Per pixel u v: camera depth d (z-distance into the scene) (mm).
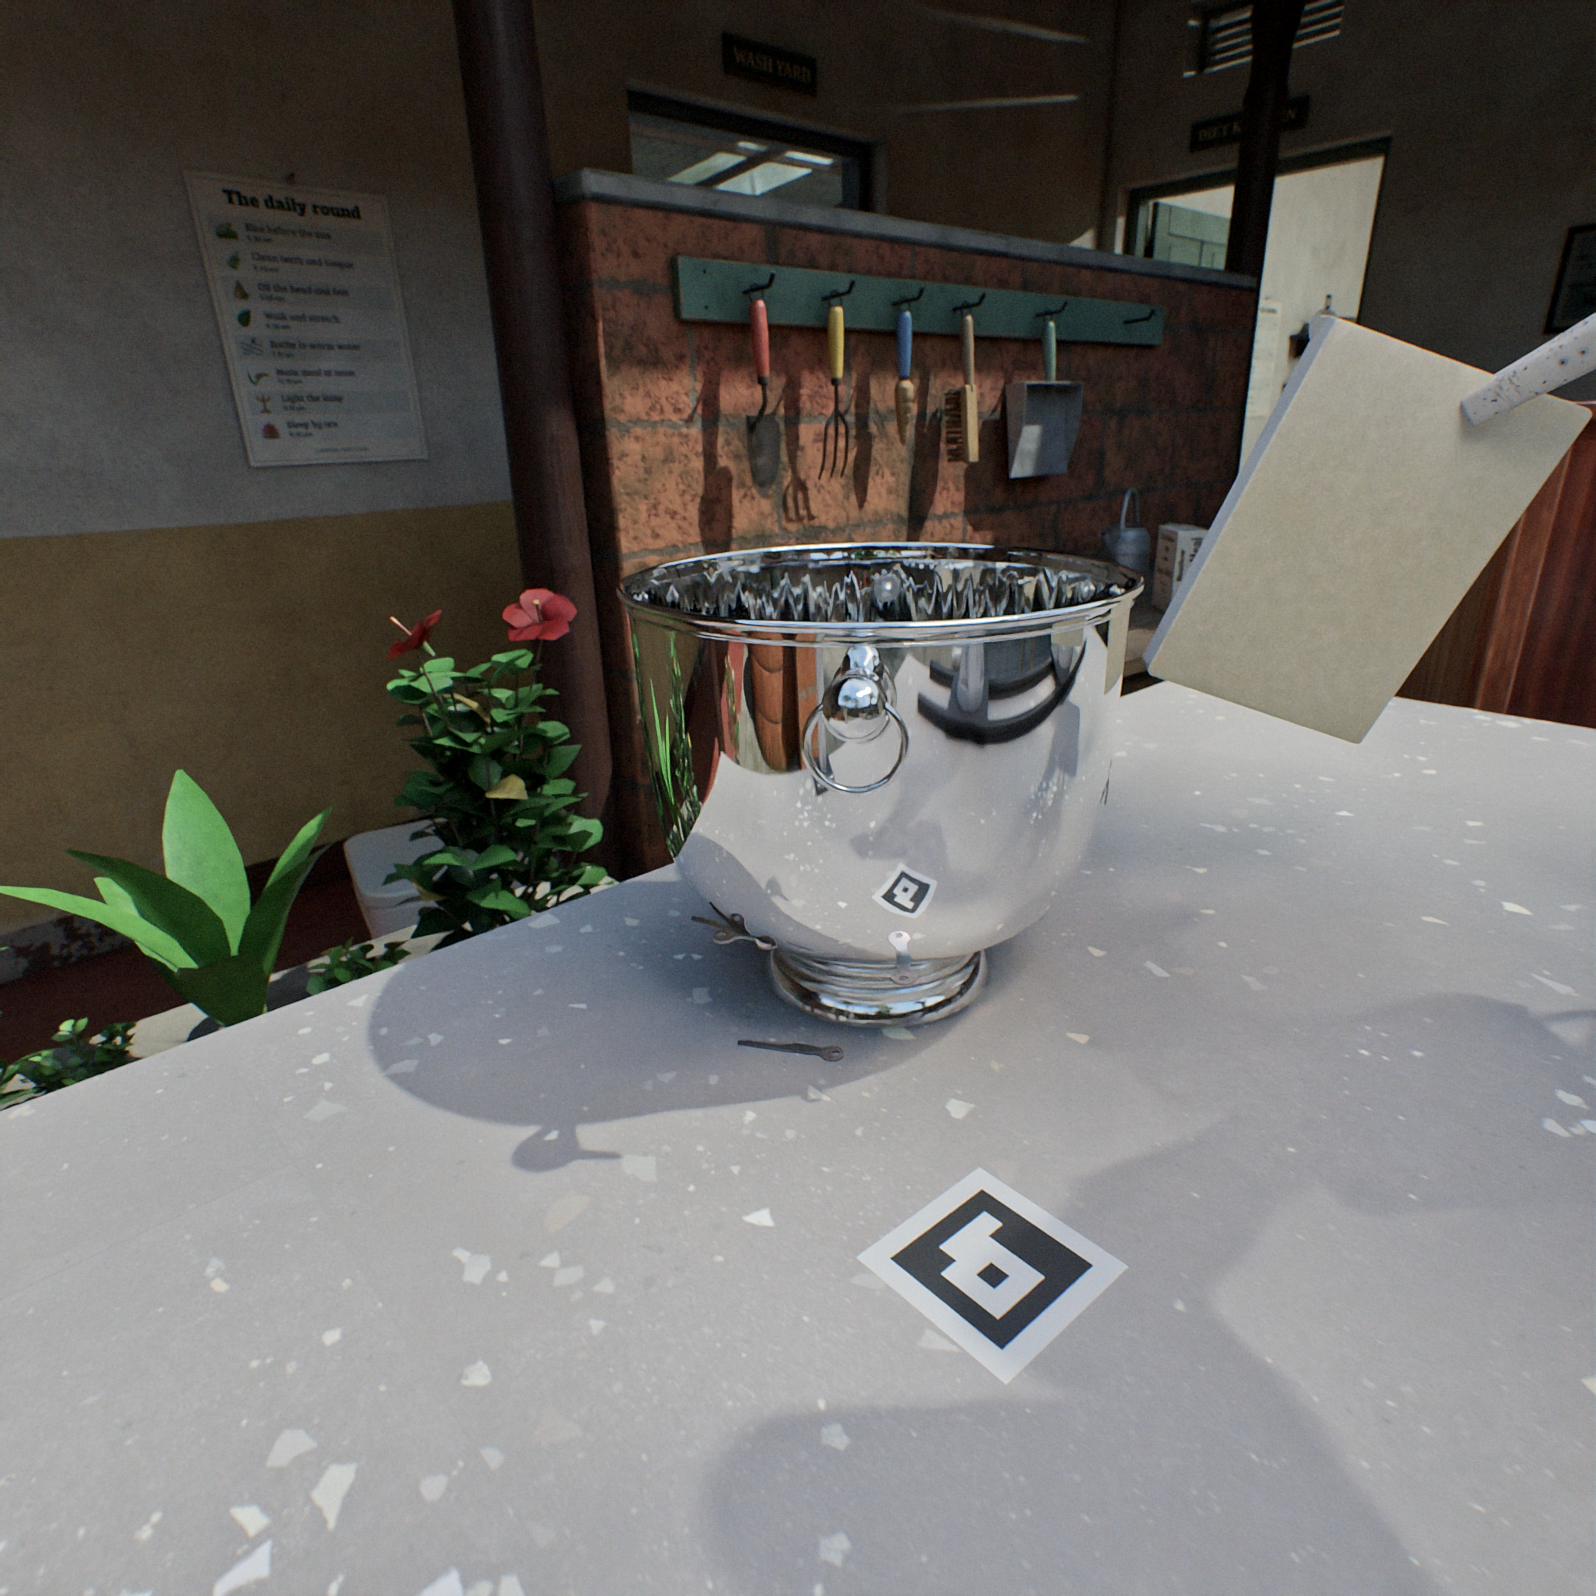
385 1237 422
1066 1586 292
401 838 2061
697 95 2989
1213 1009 569
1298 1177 443
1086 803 497
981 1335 371
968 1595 290
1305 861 750
